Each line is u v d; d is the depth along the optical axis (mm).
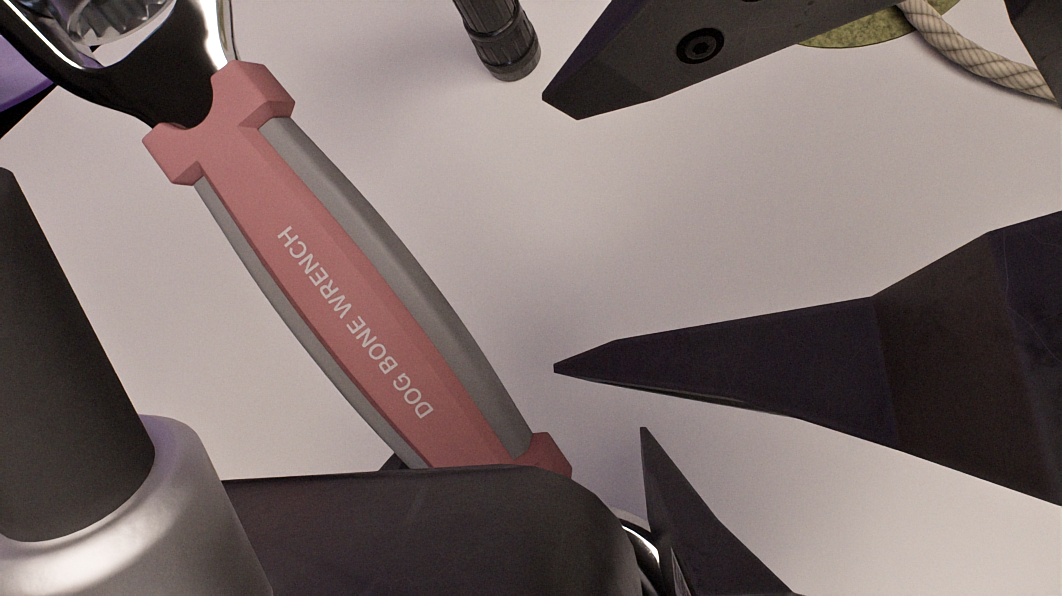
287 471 338
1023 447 59
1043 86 287
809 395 87
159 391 371
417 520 53
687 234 318
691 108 335
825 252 300
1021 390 59
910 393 76
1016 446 60
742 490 283
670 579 166
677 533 153
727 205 317
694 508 160
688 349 104
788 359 91
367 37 400
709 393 100
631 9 128
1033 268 60
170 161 169
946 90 305
